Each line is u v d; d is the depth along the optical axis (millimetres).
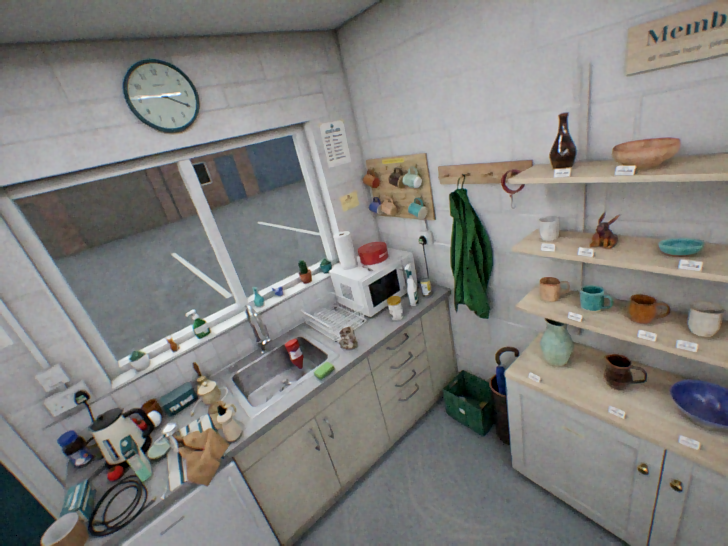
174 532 1312
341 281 2179
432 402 2492
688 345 1118
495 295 1953
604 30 1133
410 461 2143
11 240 1328
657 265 1086
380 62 1889
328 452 1821
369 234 2498
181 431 1453
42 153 1339
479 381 2342
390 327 1962
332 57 2063
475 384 2389
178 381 1808
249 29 1684
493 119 1542
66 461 1563
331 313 2268
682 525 1258
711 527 1177
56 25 1187
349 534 1837
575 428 1449
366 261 2189
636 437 1243
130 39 1452
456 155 1764
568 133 1226
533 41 1299
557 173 1203
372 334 1938
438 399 2532
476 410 2119
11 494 1467
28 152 1314
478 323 2152
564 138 1227
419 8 1588
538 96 1362
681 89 1052
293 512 1733
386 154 2152
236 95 1755
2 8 1011
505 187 1558
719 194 1084
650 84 1101
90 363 1557
